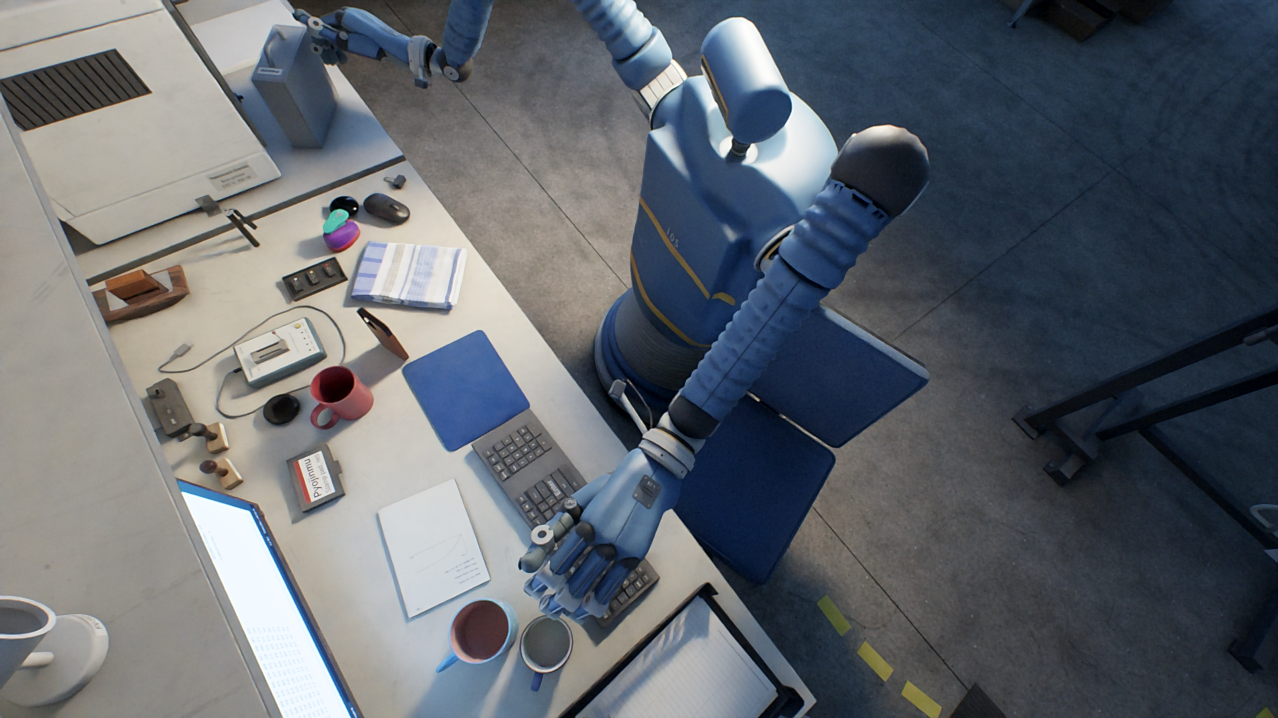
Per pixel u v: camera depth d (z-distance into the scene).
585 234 2.265
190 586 0.477
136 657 0.451
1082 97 3.089
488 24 2.768
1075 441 1.993
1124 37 3.416
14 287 0.576
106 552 0.481
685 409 0.787
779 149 1.071
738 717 0.925
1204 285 2.555
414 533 0.991
